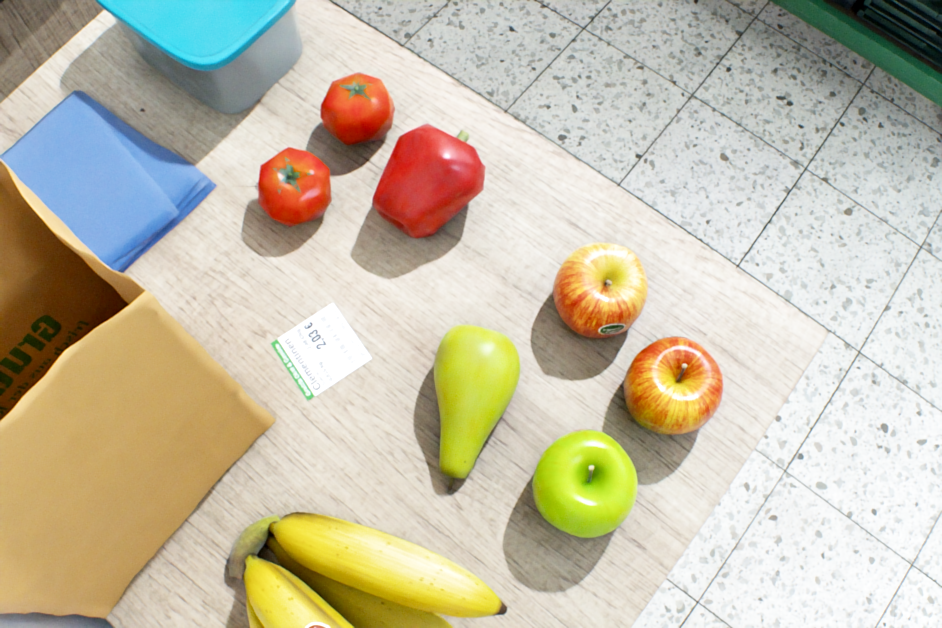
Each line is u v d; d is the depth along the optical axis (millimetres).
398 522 588
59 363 363
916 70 1527
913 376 1524
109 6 654
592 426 610
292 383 626
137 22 647
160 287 657
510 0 1861
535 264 658
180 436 514
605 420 612
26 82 736
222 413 538
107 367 396
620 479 532
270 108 717
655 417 564
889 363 1534
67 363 368
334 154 698
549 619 562
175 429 501
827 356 1542
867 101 1752
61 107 713
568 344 634
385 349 635
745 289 647
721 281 650
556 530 584
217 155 700
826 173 1686
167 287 657
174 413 488
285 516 541
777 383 619
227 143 704
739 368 624
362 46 739
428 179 611
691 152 1708
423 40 1823
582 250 600
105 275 413
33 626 486
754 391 617
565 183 684
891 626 1360
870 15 1546
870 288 1591
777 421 1499
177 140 707
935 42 1492
